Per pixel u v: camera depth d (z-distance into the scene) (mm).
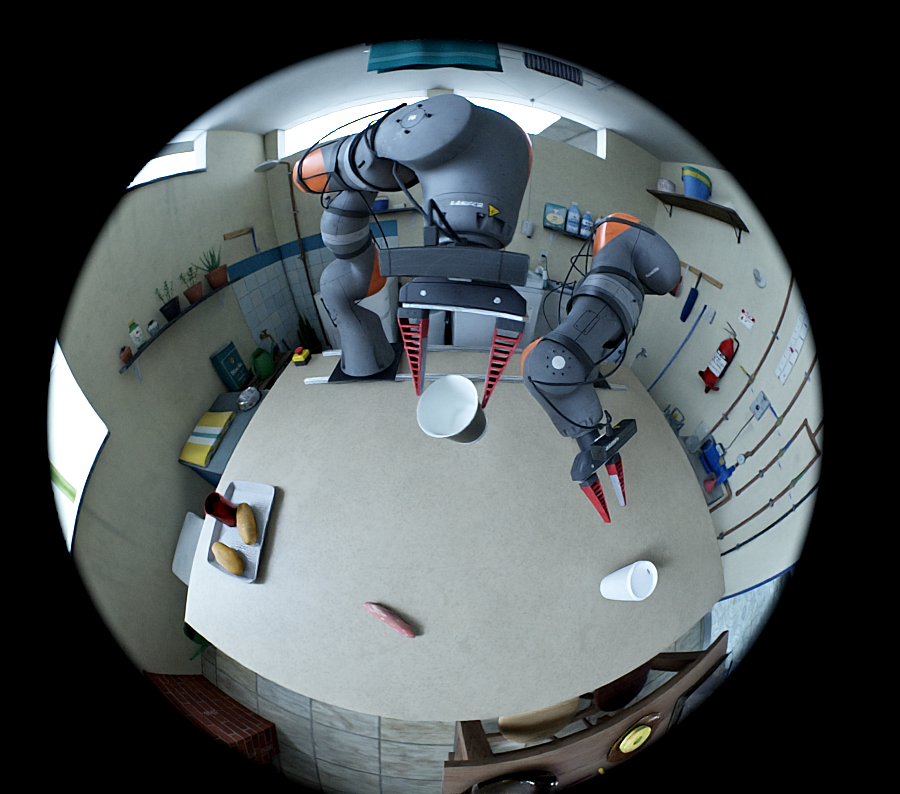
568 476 590
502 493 568
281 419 750
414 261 154
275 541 463
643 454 619
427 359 967
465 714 203
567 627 325
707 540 345
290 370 962
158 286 431
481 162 107
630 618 292
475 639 336
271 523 494
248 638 266
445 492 575
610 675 198
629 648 233
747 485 436
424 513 538
